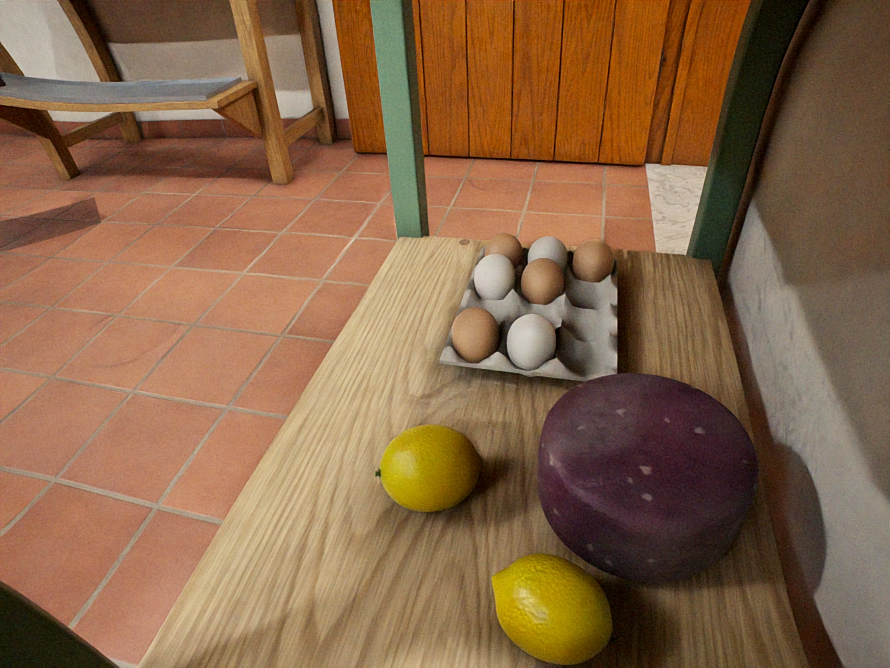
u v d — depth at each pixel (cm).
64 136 178.6
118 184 174.0
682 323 53.0
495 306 53.9
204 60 184.7
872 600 28.9
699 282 58.2
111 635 61.7
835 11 43.3
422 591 33.9
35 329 111.9
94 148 207.3
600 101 148.4
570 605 27.6
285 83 183.7
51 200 168.0
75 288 123.9
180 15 176.3
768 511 36.5
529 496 38.8
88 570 68.3
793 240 44.1
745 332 54.4
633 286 58.3
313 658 31.0
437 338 53.3
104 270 129.5
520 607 28.2
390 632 32.0
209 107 130.0
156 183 171.5
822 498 34.4
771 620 30.9
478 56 149.2
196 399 92.3
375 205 147.7
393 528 37.4
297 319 108.7
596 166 159.9
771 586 32.5
